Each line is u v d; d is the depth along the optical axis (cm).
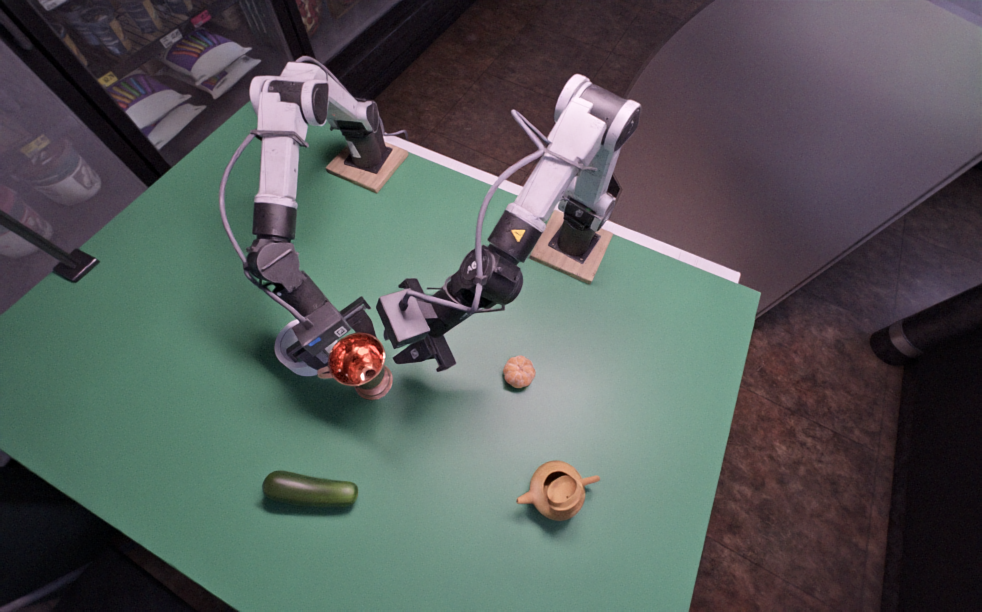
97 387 76.8
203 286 86.7
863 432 165.5
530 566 66.2
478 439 74.7
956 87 87.9
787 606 138.8
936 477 136.4
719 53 121.8
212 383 77.7
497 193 100.4
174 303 84.8
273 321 83.7
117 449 72.1
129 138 132.1
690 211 161.0
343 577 64.8
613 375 80.8
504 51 267.8
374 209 97.1
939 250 207.0
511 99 247.4
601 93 51.4
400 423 75.5
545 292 88.6
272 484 65.3
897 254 205.1
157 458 71.7
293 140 62.0
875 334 182.3
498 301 56.5
